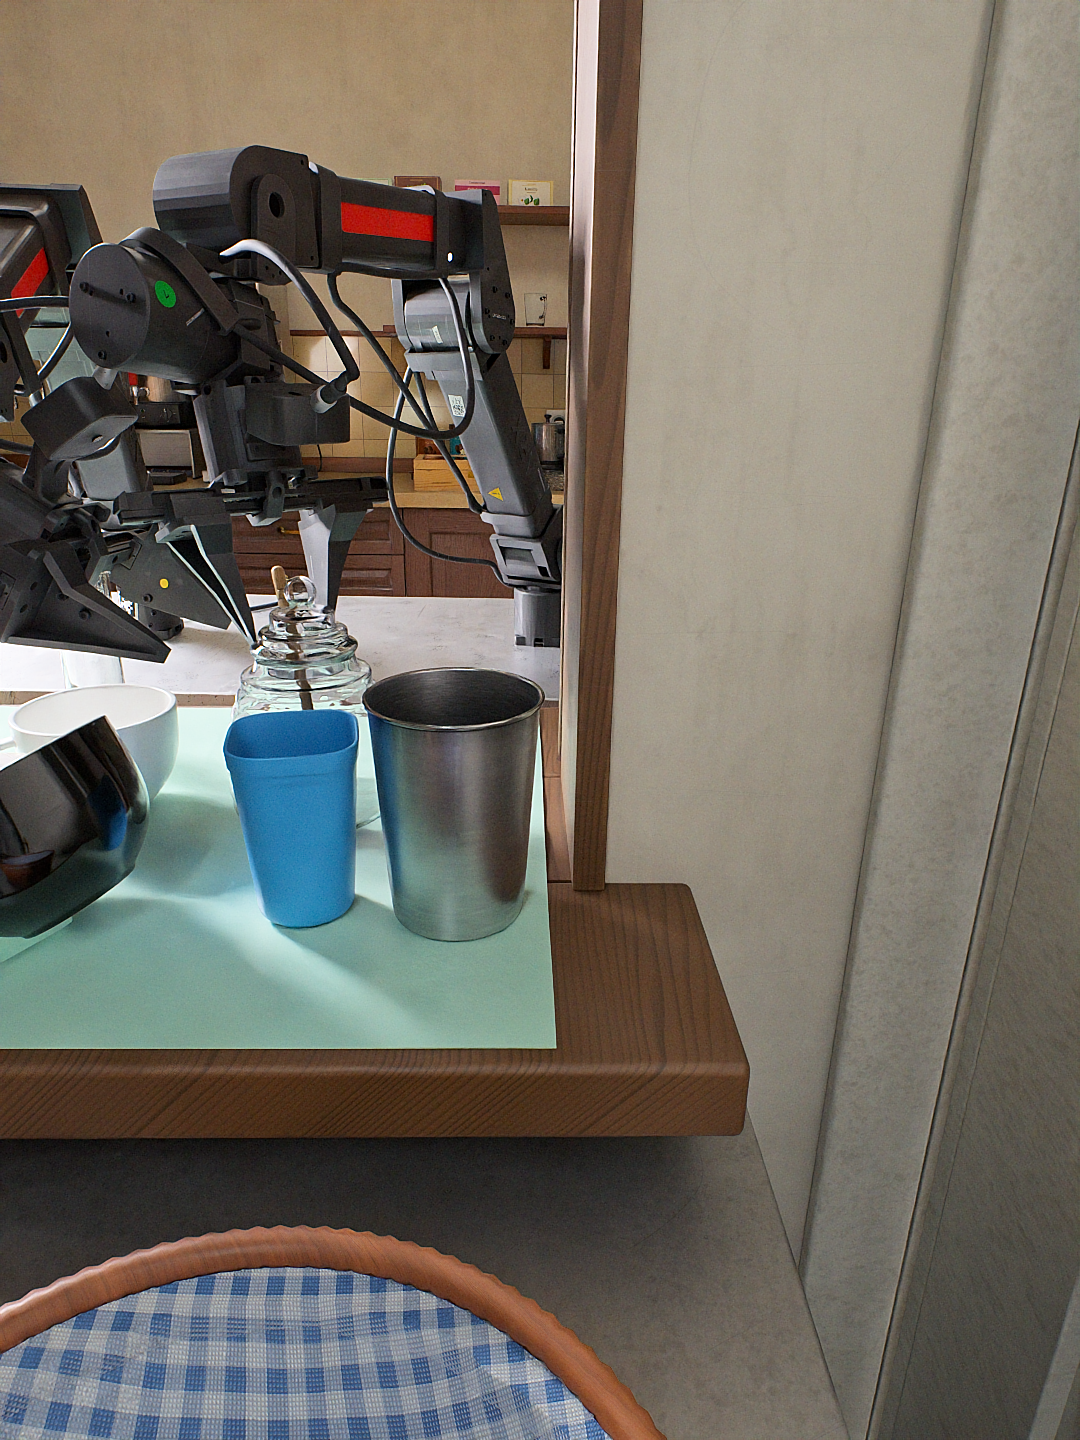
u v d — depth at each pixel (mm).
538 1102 381
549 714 768
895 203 399
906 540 451
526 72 2754
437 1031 394
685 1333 353
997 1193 480
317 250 565
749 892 521
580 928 470
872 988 526
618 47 368
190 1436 281
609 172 383
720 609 462
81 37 2704
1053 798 432
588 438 420
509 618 1101
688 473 438
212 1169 423
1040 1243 441
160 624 993
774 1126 581
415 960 441
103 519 569
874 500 444
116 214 2868
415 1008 408
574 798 489
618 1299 365
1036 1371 443
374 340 647
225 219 507
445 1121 384
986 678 461
